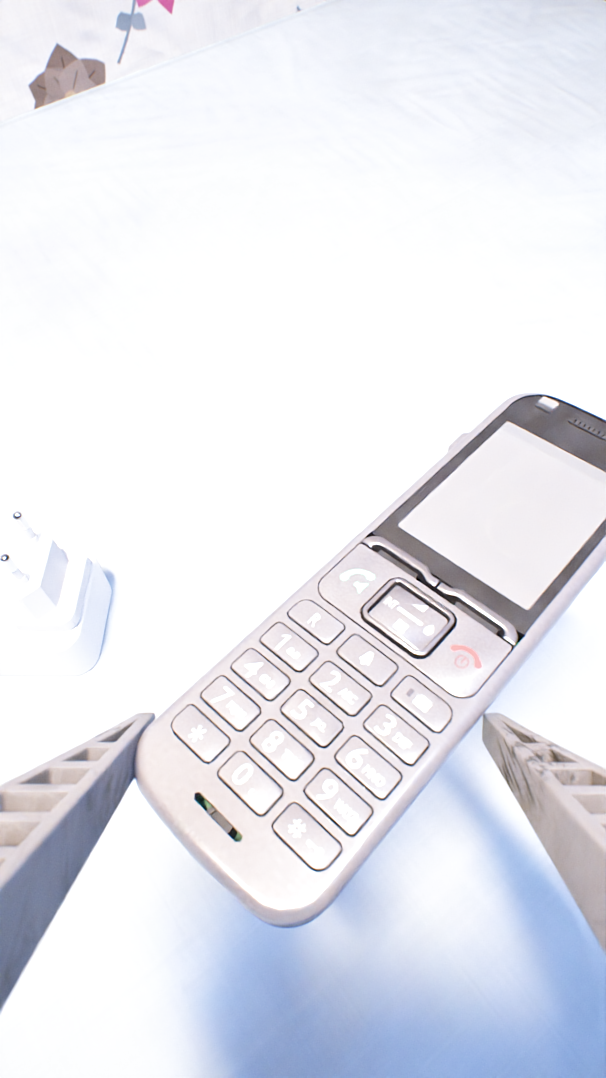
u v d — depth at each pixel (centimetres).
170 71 61.6
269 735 14.0
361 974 24.6
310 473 36.7
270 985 24.5
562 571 16.2
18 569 26.1
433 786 27.9
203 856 12.7
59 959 25.2
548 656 30.7
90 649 30.3
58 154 54.8
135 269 46.6
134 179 52.5
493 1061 23.1
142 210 50.3
